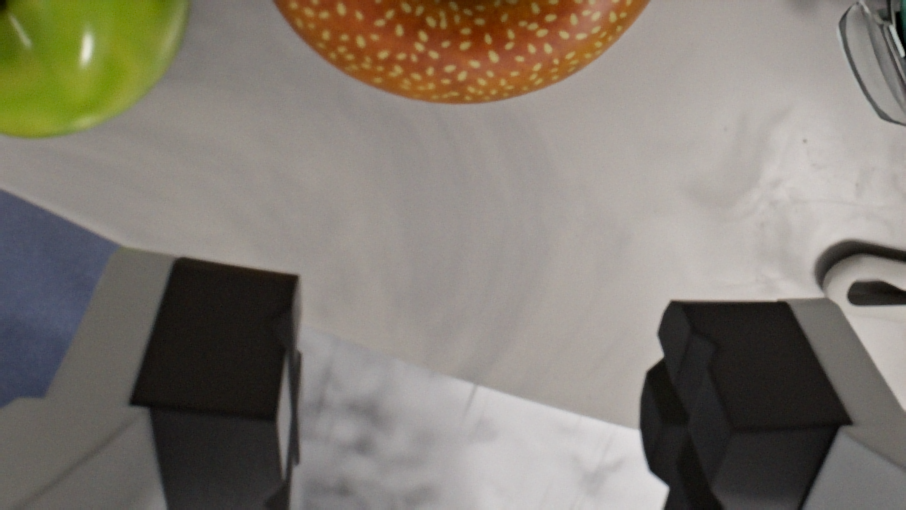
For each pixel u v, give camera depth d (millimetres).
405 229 226
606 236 248
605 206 245
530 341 249
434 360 240
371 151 217
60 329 990
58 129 142
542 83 200
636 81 237
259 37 199
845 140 265
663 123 244
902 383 304
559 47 194
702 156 251
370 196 220
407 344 236
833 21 253
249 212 209
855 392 64
